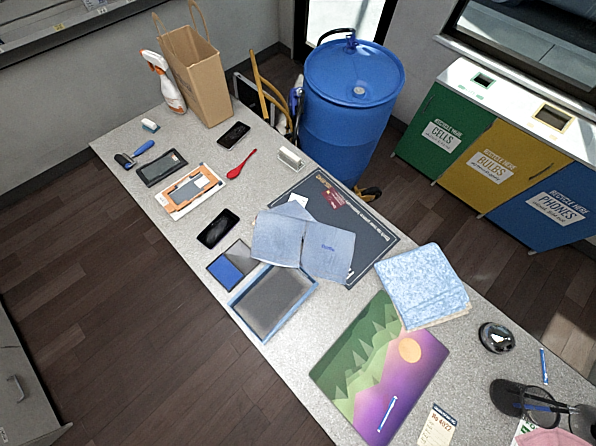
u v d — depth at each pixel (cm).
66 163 195.5
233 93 241.9
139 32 172.5
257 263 77.2
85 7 140.9
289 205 85.5
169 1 172.8
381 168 207.3
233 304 69.7
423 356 67.2
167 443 131.0
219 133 99.4
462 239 181.8
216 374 144.2
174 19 182.0
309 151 149.1
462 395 64.0
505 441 60.3
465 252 177.8
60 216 184.4
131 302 160.0
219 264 75.8
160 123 101.2
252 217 84.2
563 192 136.9
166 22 179.7
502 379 64.8
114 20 157.9
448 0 144.4
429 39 163.2
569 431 61.3
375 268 75.8
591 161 121.8
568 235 149.1
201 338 151.9
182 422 134.7
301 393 63.6
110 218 184.4
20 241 175.9
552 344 153.7
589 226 138.4
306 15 225.7
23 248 173.8
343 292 74.3
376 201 194.0
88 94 175.7
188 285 165.0
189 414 136.2
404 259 75.9
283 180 90.6
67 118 176.5
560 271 173.0
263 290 73.6
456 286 72.7
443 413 62.3
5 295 160.6
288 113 142.7
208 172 88.7
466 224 186.9
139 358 147.0
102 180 198.0
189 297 161.8
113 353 147.9
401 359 66.8
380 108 116.2
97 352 148.0
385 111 119.9
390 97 112.7
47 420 122.4
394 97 114.1
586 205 133.2
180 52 91.7
